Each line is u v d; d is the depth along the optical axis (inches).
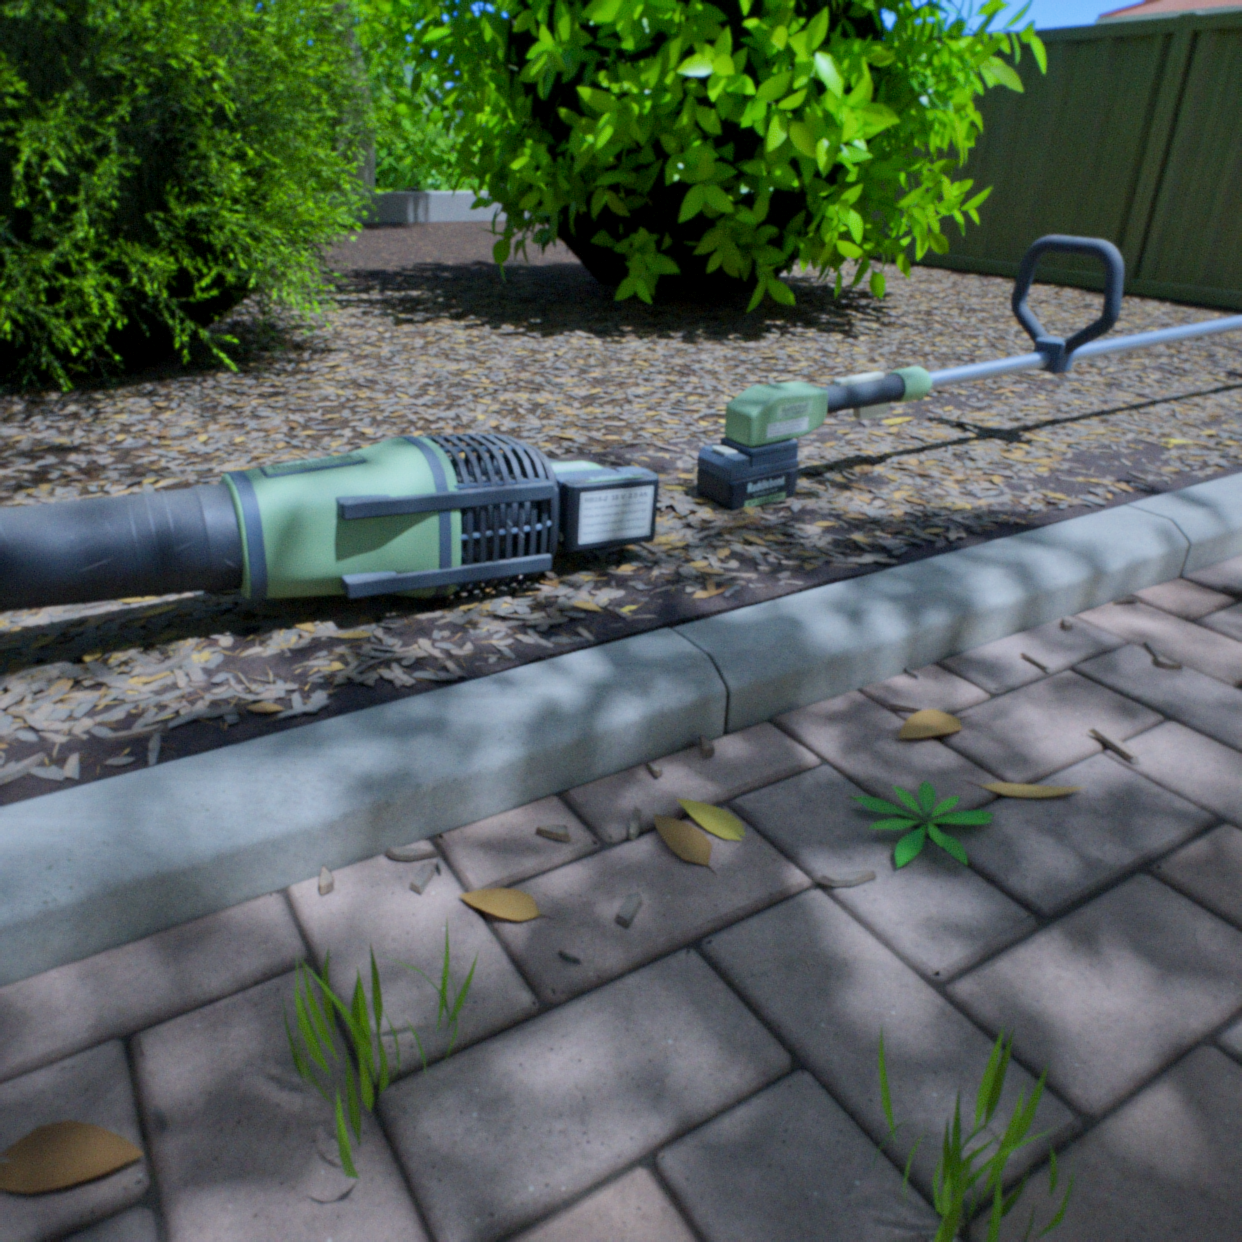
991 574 42.53
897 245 121.61
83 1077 21.84
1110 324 56.90
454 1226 19.02
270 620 37.19
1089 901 27.90
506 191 109.14
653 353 89.42
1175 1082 22.37
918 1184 20.13
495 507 37.44
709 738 35.05
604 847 29.60
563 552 44.00
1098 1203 19.76
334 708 32.05
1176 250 131.23
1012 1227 19.29
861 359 88.98
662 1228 19.11
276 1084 21.83
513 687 32.69
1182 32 123.42
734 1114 21.39
